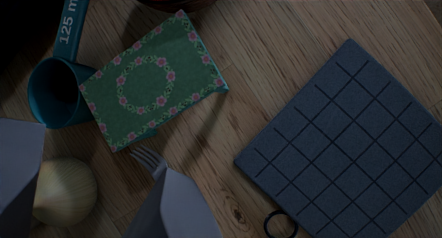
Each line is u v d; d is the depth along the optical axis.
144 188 0.259
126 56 0.183
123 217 0.268
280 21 0.215
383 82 0.192
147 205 0.093
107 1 0.251
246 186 0.234
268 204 0.231
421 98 0.193
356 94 0.197
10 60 0.276
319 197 0.211
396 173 0.195
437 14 0.910
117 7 0.249
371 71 0.193
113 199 0.269
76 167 0.239
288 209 0.218
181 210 0.075
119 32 0.251
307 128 0.209
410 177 0.192
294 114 0.210
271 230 0.232
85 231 0.283
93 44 0.259
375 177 0.199
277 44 0.217
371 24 0.198
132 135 0.187
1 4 0.216
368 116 0.197
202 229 0.072
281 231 0.230
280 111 0.215
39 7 0.240
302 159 0.212
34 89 0.232
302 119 0.209
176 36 0.173
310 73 0.213
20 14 0.231
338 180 0.206
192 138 0.242
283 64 0.217
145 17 0.243
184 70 0.174
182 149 0.246
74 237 0.288
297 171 0.213
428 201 0.197
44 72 0.234
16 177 0.053
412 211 0.193
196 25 0.232
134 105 0.185
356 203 0.204
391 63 0.197
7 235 0.053
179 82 0.175
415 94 0.194
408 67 0.194
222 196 0.240
